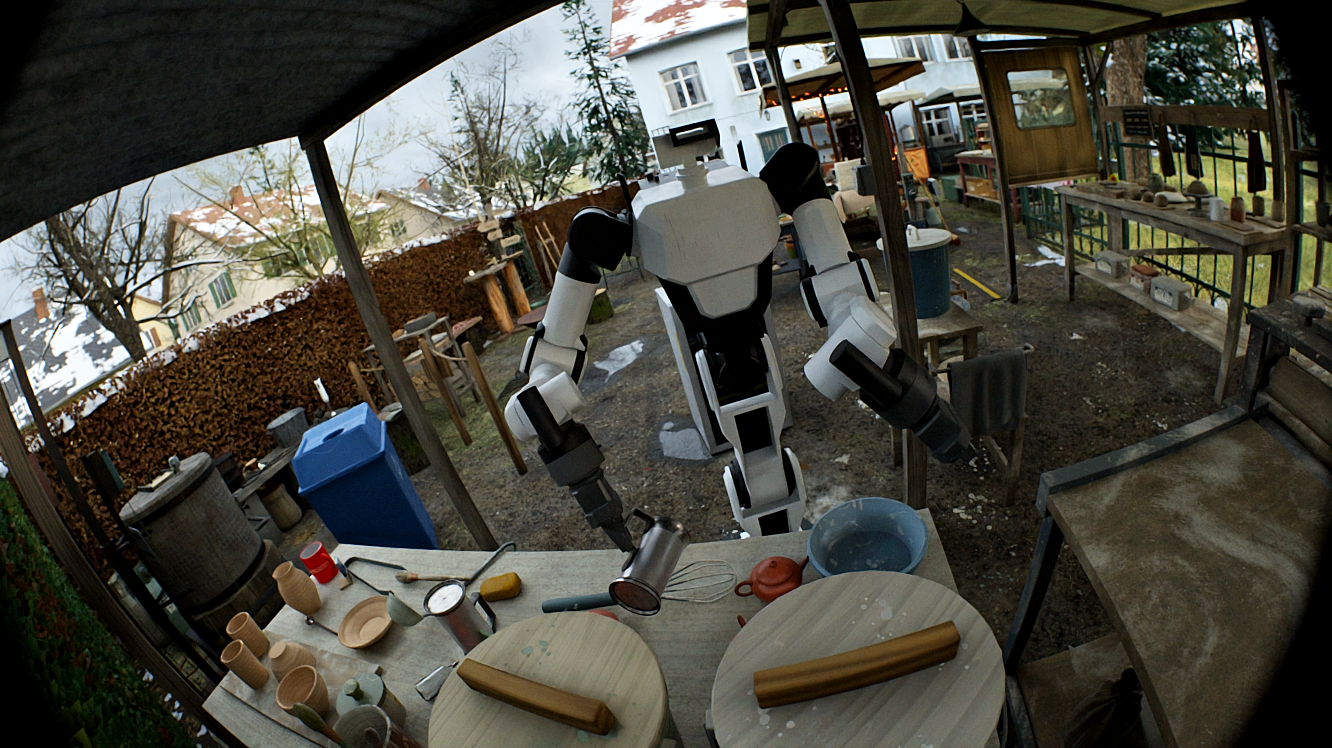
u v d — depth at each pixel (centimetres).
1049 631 98.1
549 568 96.3
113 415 205.9
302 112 118.6
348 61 102.6
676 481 244.5
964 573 133.7
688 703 59.0
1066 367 208.9
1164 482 49.2
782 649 39.6
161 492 119.3
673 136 81.0
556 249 941.4
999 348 254.2
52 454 82.5
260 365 354.3
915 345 126.2
